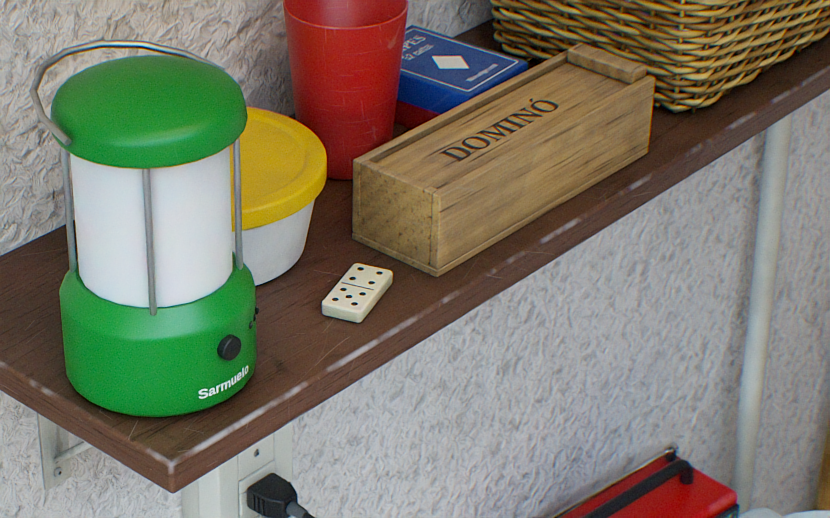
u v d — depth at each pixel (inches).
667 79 48.41
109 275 37.67
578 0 49.17
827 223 76.08
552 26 50.37
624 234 64.70
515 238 44.25
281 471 53.04
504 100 45.86
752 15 48.31
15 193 44.13
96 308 38.08
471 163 43.31
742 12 47.81
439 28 52.96
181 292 37.68
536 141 43.74
